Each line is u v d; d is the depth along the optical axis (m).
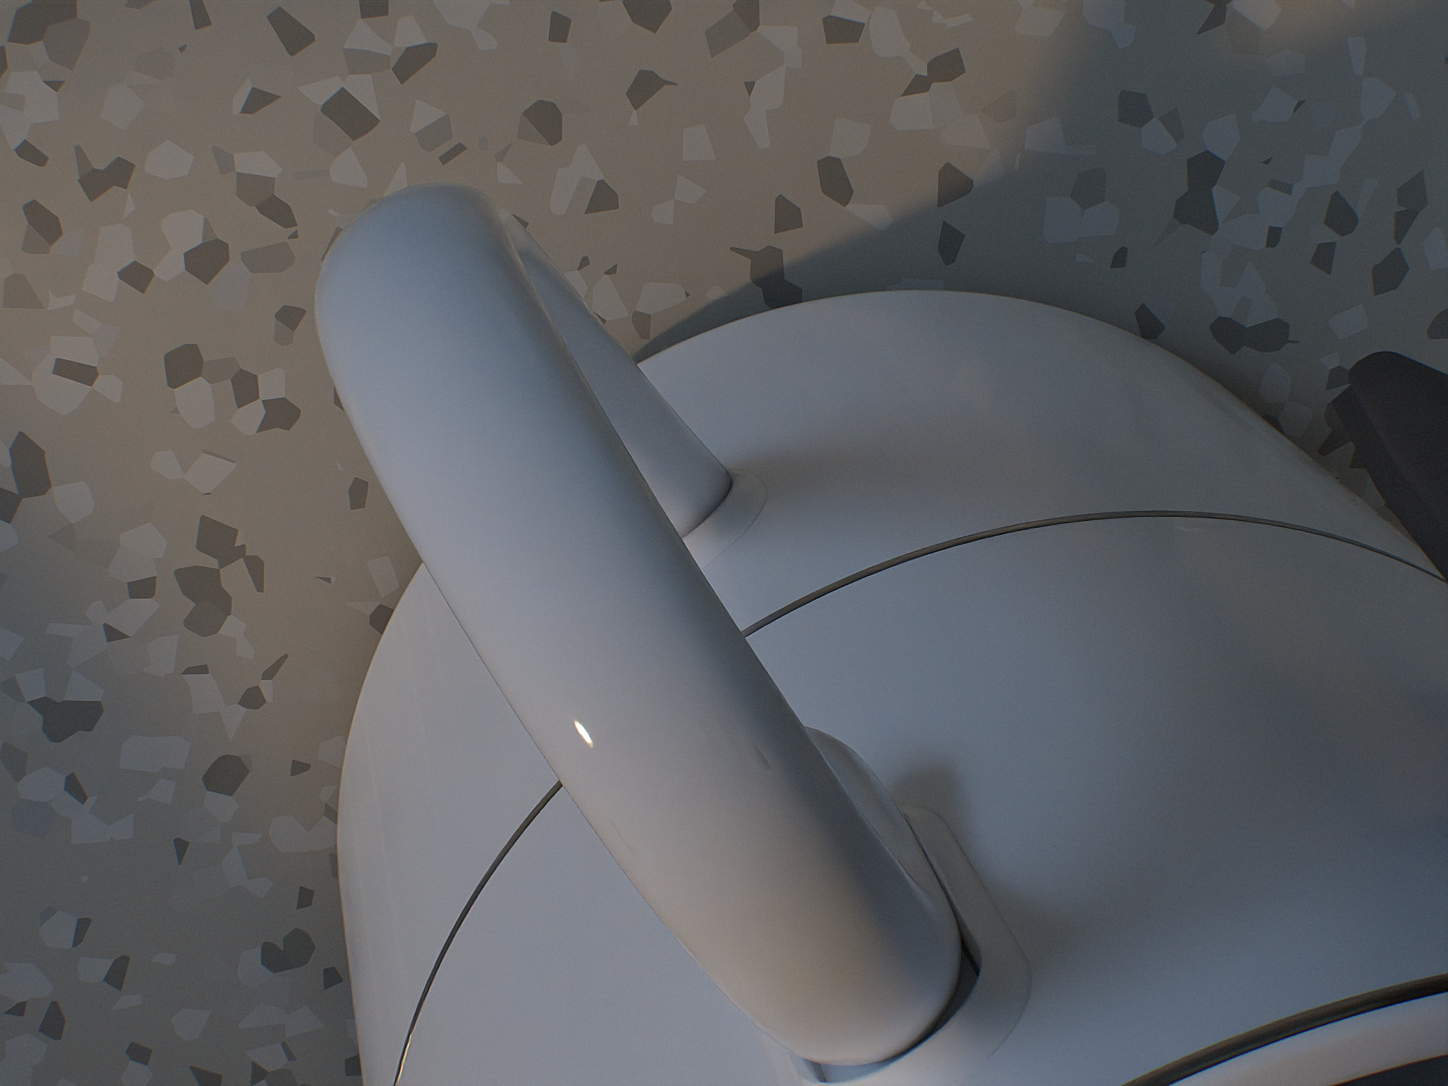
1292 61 0.169
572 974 0.113
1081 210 0.170
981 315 0.159
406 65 0.159
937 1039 0.090
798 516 0.134
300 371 0.164
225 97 0.158
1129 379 0.151
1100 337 0.161
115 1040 0.177
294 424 0.165
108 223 0.159
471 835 0.132
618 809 0.080
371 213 0.092
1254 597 0.117
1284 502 0.133
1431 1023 0.085
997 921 0.096
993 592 0.120
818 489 0.136
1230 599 0.117
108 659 0.168
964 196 0.168
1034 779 0.104
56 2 0.154
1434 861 0.094
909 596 0.122
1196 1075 0.085
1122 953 0.092
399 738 0.152
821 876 0.081
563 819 0.124
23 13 0.154
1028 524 0.126
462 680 0.146
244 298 0.162
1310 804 0.098
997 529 0.126
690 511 0.134
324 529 0.168
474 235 0.088
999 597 0.119
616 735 0.079
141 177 0.158
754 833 0.080
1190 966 0.090
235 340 0.163
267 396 0.164
